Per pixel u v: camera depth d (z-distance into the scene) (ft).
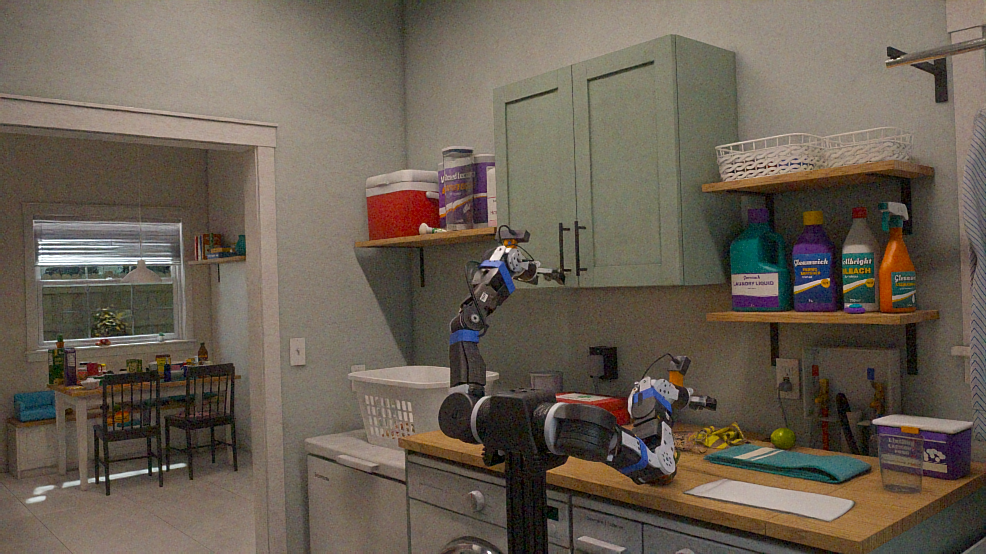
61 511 17.468
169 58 9.863
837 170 6.286
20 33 8.781
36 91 8.875
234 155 23.761
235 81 10.422
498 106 8.962
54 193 22.466
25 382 21.856
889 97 6.730
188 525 16.179
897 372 6.660
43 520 16.800
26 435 20.678
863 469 6.000
